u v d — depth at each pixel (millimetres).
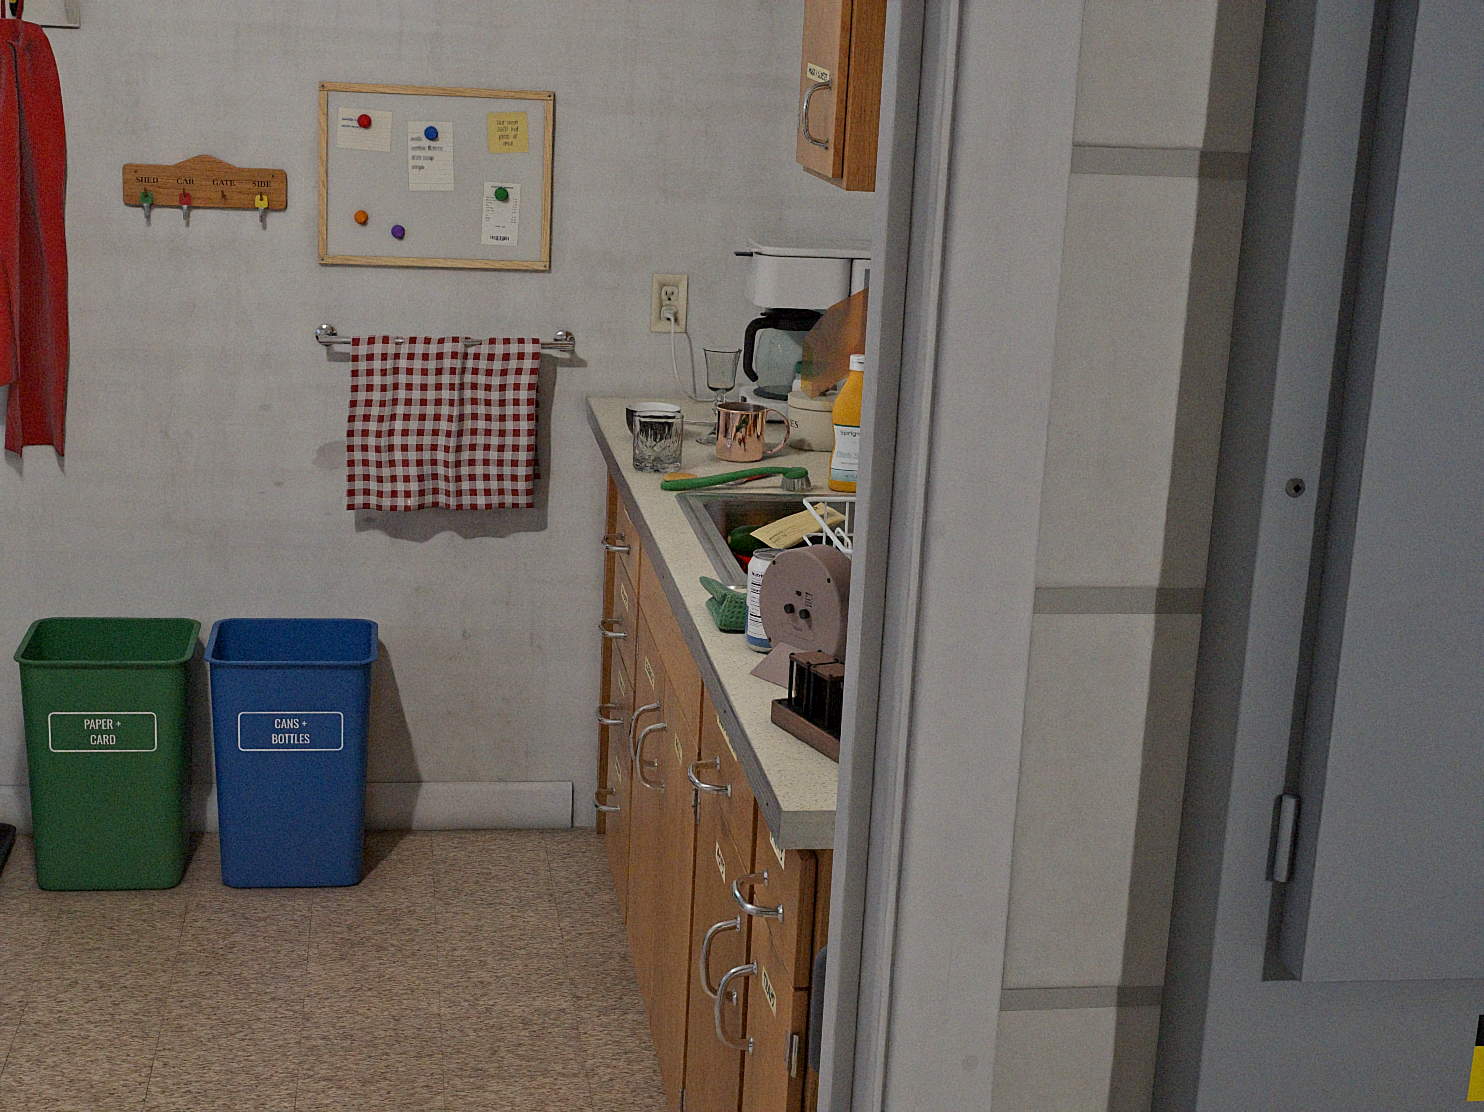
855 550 1079
